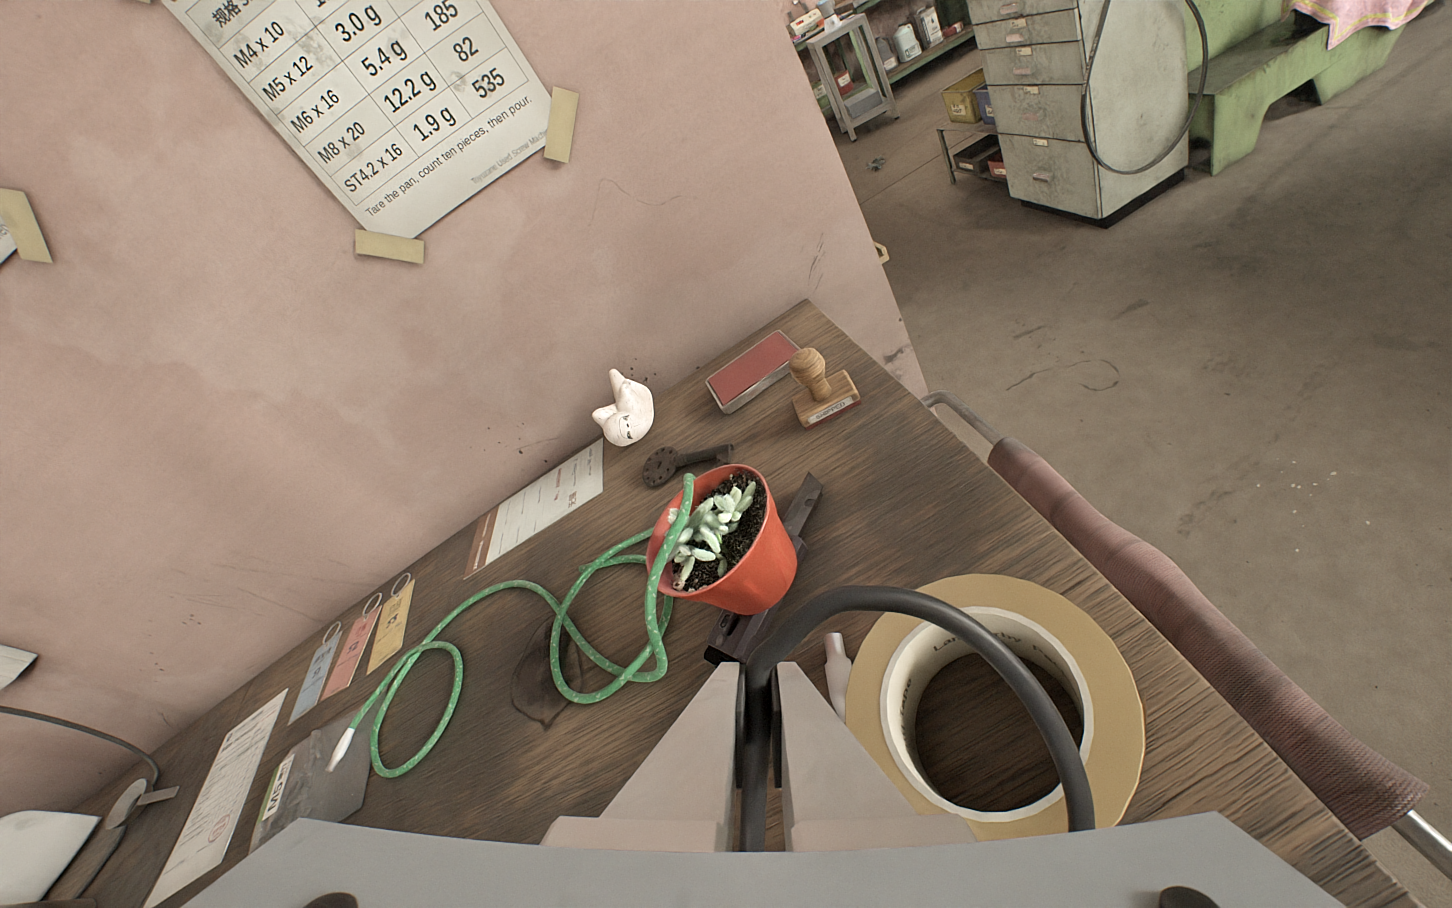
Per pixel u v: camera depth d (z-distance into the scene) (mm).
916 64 4006
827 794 87
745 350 563
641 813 81
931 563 286
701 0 395
